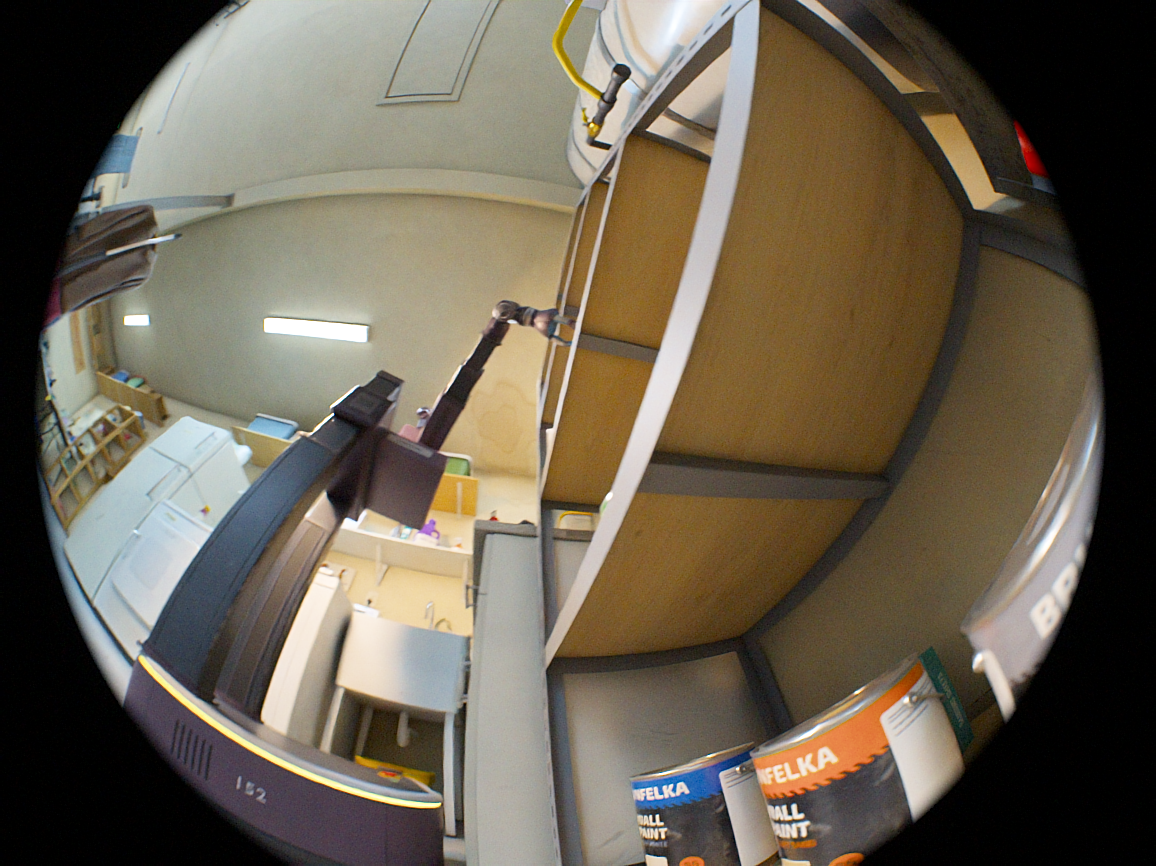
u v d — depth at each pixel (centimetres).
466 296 220.8
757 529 32.7
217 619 20.3
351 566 164.8
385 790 15.6
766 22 7.9
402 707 75.7
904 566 24.9
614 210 52.3
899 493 29.3
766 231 17.6
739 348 21.7
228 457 133.7
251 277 178.7
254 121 101.1
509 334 237.9
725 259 18.5
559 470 79.1
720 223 15.1
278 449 195.4
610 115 57.1
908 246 17.3
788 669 37.9
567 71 36.0
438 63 125.4
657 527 29.9
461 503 232.1
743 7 7.0
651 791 16.3
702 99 34.8
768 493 26.7
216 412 230.9
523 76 142.0
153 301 142.2
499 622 52.3
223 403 227.9
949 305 20.3
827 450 28.1
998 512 11.7
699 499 28.7
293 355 220.9
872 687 10.8
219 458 124.3
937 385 24.0
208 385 214.2
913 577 22.7
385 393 96.2
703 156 45.5
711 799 12.7
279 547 41.6
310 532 71.6
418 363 240.8
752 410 24.4
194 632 15.3
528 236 204.8
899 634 20.8
